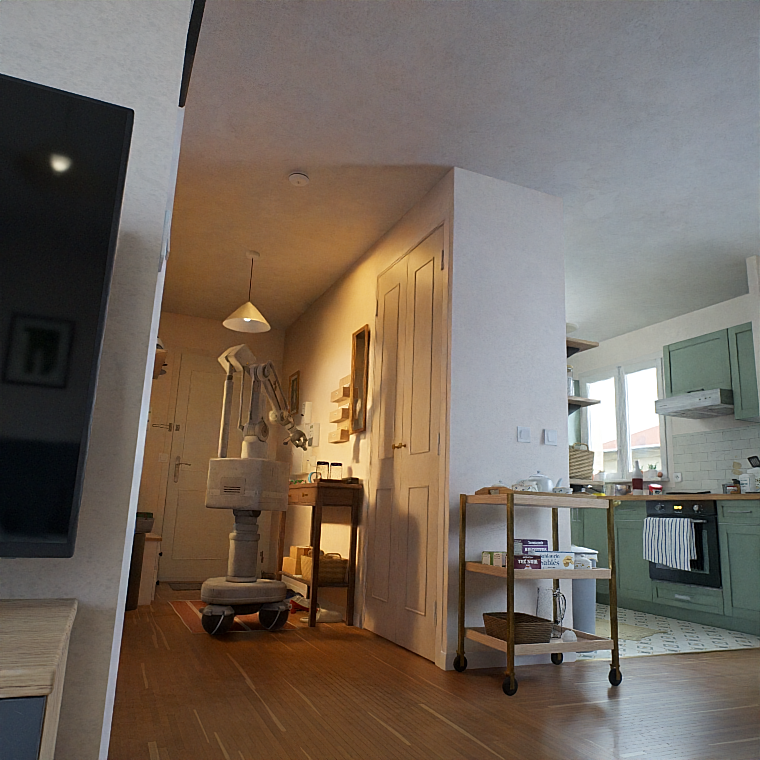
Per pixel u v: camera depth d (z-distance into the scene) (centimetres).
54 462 68.3
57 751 80.9
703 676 282.3
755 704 240.5
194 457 579.9
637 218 374.6
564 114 281.5
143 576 420.4
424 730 196.6
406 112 284.7
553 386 327.8
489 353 314.9
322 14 230.5
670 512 456.7
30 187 72.3
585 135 296.2
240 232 415.9
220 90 274.9
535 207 344.9
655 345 566.5
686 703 238.2
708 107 272.8
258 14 231.7
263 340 628.0
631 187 340.3
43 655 49.9
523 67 253.3
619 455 587.7
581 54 244.9
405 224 378.8
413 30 236.3
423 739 188.6
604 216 373.8
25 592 82.6
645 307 527.5
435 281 331.7
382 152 317.1
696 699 244.3
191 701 216.1
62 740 81.3
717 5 219.2
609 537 271.5
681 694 250.7
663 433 544.9
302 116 290.7
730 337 458.8
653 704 235.2
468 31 235.7
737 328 454.4
